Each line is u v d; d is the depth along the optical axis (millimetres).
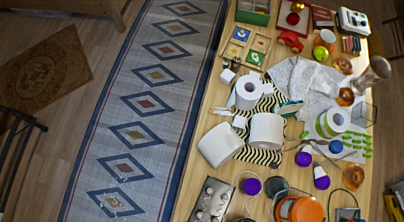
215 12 2027
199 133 879
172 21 1985
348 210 774
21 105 1696
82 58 1853
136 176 1528
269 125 768
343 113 810
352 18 1019
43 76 1786
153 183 1516
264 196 801
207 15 2012
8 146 1250
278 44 1027
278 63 973
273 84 953
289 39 995
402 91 1804
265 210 784
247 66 971
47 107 1694
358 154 854
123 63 1829
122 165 1551
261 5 1109
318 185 774
